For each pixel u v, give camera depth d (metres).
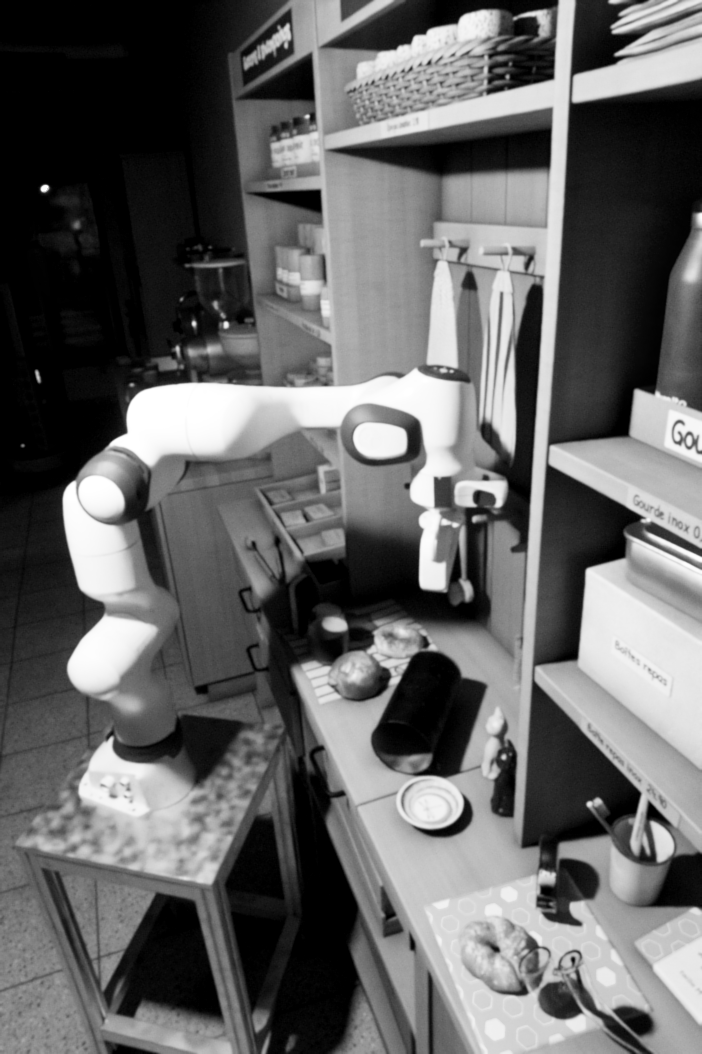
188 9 3.297
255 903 1.774
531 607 0.837
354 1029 1.617
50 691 2.816
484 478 0.966
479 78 0.824
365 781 1.127
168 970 1.767
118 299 6.387
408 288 1.355
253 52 1.499
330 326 1.354
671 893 0.920
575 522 0.798
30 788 2.351
